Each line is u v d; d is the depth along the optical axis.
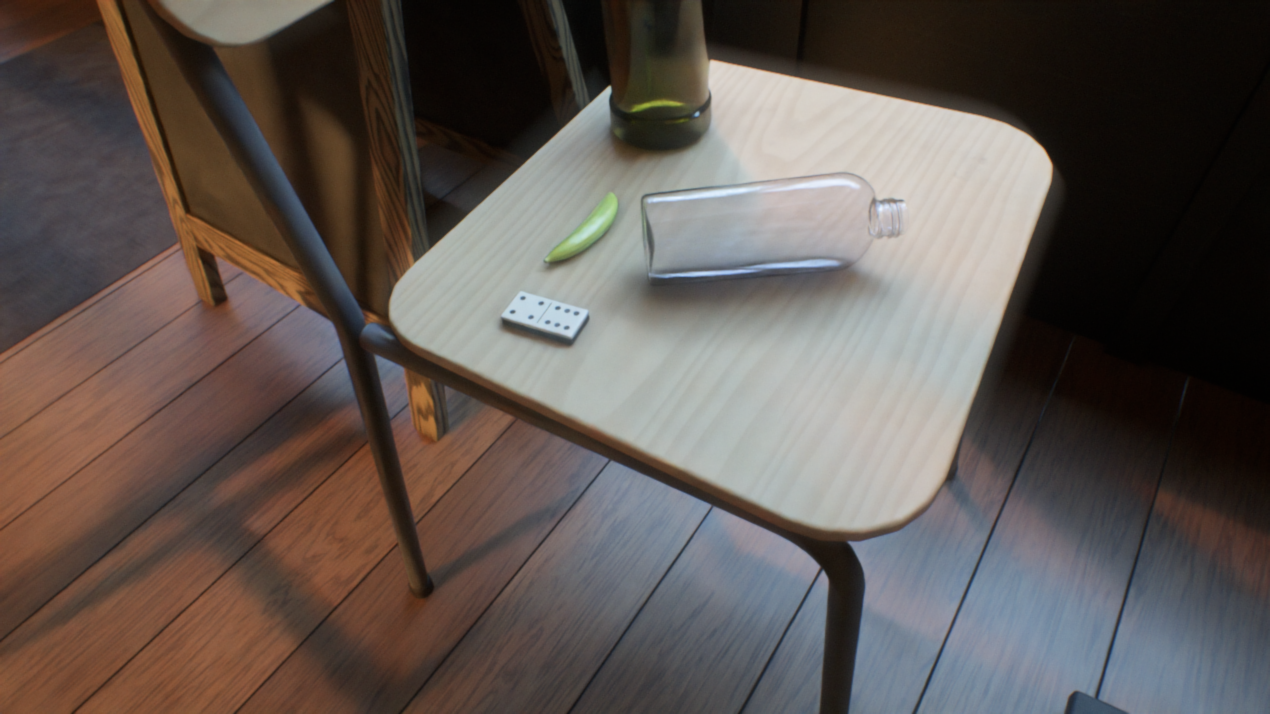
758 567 0.838
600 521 0.884
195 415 1.015
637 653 0.782
